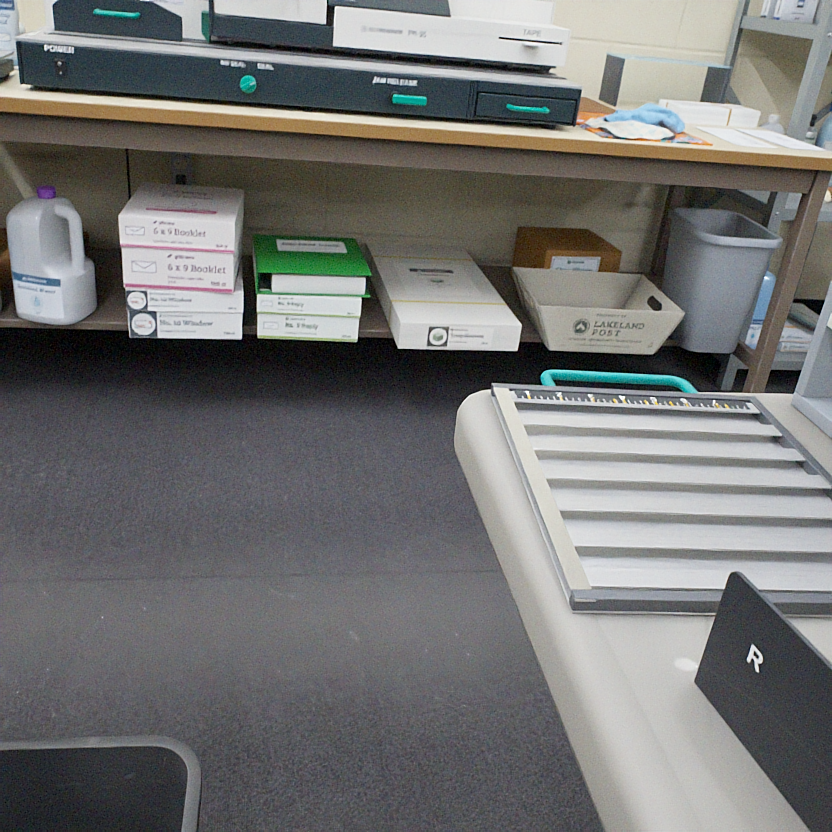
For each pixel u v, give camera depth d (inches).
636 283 94.27
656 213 110.52
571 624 17.79
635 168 76.16
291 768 48.90
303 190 102.15
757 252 83.03
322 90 70.55
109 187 98.56
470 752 51.13
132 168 97.99
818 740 13.56
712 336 87.34
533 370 101.74
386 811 47.02
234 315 78.74
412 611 61.76
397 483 76.75
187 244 74.79
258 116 68.12
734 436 25.97
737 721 15.42
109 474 73.56
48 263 76.45
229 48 72.38
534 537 20.37
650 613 18.26
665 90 103.38
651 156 74.66
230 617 59.38
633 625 17.94
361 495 74.47
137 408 84.27
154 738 31.53
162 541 66.11
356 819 46.41
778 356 102.58
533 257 98.08
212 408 85.76
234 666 55.38
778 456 24.46
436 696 54.79
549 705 55.04
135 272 75.54
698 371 106.37
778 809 14.19
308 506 72.20
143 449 77.66
